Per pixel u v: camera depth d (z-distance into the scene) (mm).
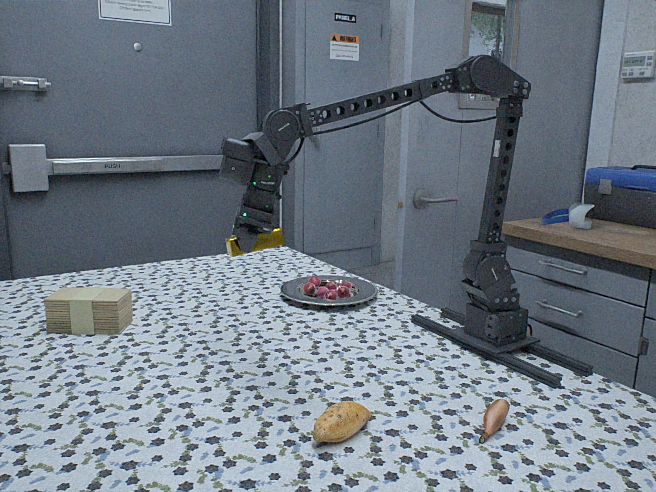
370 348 1226
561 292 1822
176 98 2581
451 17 1848
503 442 879
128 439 870
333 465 814
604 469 816
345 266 2942
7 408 954
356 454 842
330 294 1493
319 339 1270
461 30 1880
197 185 2711
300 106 1004
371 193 2931
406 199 1899
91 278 1702
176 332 1296
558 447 868
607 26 2212
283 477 785
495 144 1151
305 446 860
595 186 2048
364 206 2924
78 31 2325
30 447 845
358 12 2686
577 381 1088
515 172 2149
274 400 996
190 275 1751
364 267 3193
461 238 2069
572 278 1783
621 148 2232
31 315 1387
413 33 1783
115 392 1015
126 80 2456
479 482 782
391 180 3173
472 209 2069
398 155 3164
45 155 2305
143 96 2506
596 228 1889
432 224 1982
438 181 1957
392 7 2956
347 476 790
